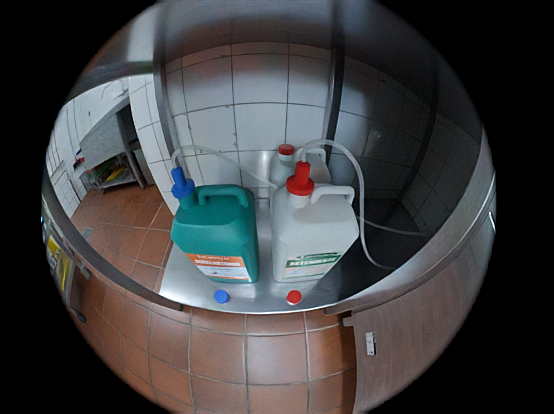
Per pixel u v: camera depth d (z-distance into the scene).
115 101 0.756
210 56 0.301
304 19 0.113
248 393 0.184
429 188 0.490
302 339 0.390
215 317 0.452
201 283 0.431
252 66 0.353
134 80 0.259
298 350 0.354
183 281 0.426
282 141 0.571
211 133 0.528
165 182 0.678
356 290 0.401
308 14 0.089
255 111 0.480
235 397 0.156
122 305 0.345
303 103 0.457
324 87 0.404
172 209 0.828
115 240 0.641
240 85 0.403
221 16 0.092
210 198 0.305
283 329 0.429
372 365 0.118
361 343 0.214
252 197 0.348
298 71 0.367
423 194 0.547
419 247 0.475
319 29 0.148
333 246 0.277
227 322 0.442
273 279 0.458
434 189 0.446
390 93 0.354
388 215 0.662
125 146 0.739
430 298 0.083
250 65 0.349
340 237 0.262
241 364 0.303
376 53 0.162
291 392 0.188
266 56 0.325
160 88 0.306
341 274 0.456
